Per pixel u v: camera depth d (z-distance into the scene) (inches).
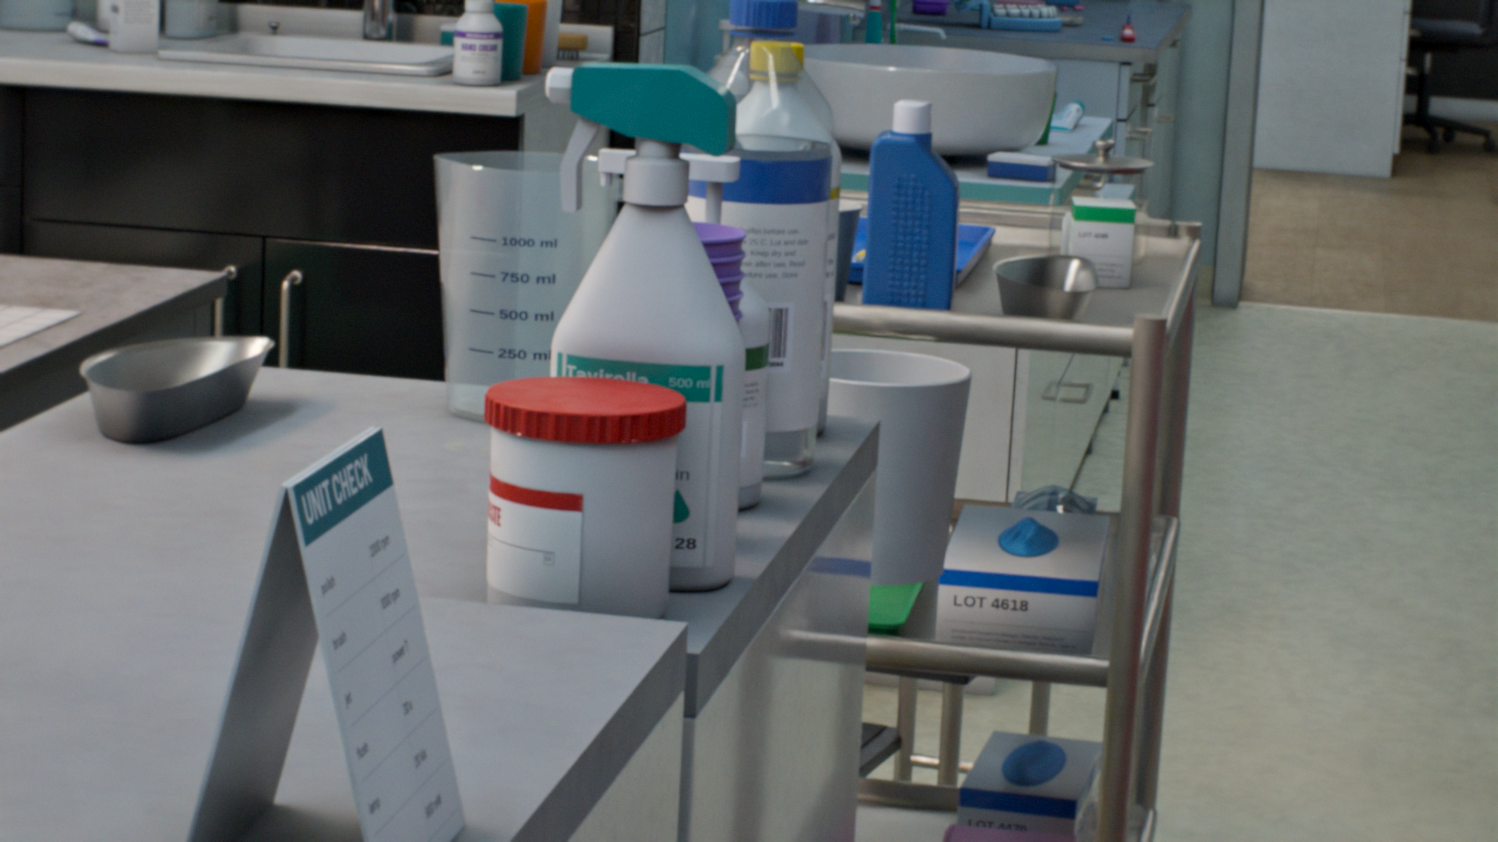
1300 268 358.82
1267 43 449.09
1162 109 300.62
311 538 43.50
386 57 172.19
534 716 53.59
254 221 160.46
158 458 74.75
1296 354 303.69
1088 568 105.23
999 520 111.38
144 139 160.68
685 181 64.57
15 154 161.96
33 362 90.44
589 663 56.90
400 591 46.73
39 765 49.53
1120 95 249.31
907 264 102.98
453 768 47.79
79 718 52.03
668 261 64.46
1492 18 479.63
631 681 55.93
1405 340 314.85
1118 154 250.12
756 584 66.67
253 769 46.45
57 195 161.96
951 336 101.37
